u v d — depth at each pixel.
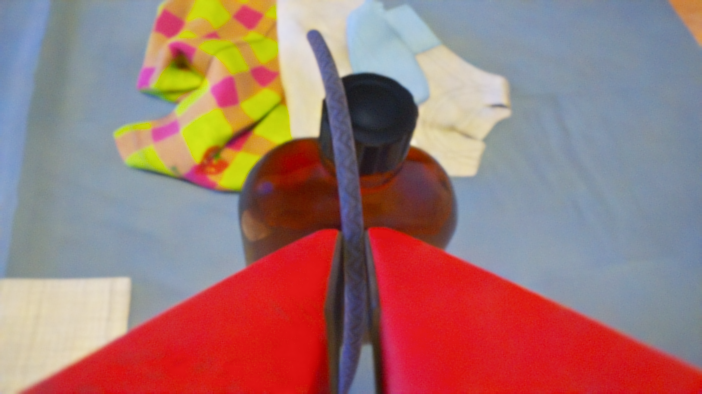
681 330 0.368
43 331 0.316
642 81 0.498
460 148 0.425
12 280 0.325
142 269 0.350
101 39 0.453
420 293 0.071
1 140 0.387
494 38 0.508
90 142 0.397
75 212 0.366
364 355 0.335
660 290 0.383
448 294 0.069
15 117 0.391
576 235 0.400
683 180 0.440
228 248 0.364
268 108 0.414
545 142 0.446
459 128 0.433
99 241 0.357
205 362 0.051
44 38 0.435
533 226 0.400
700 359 0.358
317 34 0.150
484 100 0.459
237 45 0.426
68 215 0.364
